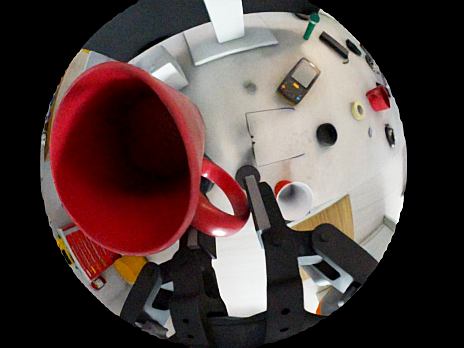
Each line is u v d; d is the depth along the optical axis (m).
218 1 0.193
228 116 0.404
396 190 1.134
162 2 0.149
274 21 0.354
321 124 0.363
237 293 1.577
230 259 1.545
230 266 1.552
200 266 0.060
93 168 0.082
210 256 0.075
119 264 1.336
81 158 0.070
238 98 0.396
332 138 0.365
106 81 0.051
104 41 0.175
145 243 0.062
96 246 1.294
